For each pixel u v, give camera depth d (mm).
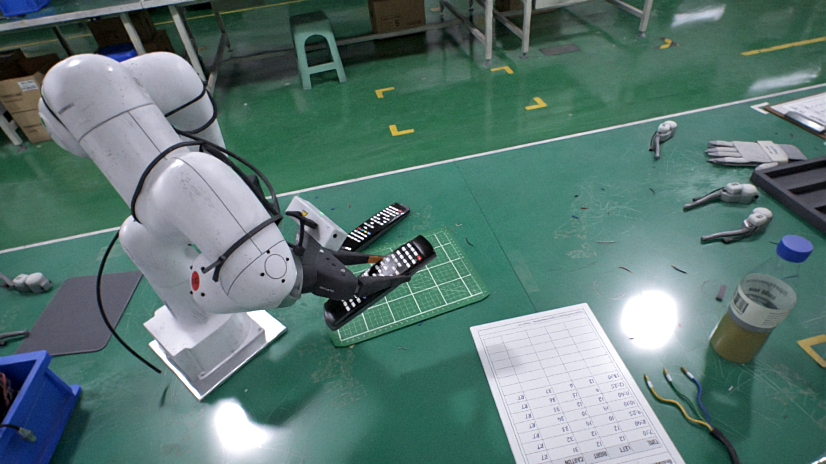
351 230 1032
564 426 662
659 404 675
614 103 2978
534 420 672
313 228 531
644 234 937
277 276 459
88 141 428
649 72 3260
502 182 1112
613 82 3197
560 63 3511
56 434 714
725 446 618
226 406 737
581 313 805
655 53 3487
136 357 826
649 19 4018
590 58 3528
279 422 709
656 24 3917
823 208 923
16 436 650
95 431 726
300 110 3326
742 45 3449
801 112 1211
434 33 4257
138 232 630
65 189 2817
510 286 868
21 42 5305
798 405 655
